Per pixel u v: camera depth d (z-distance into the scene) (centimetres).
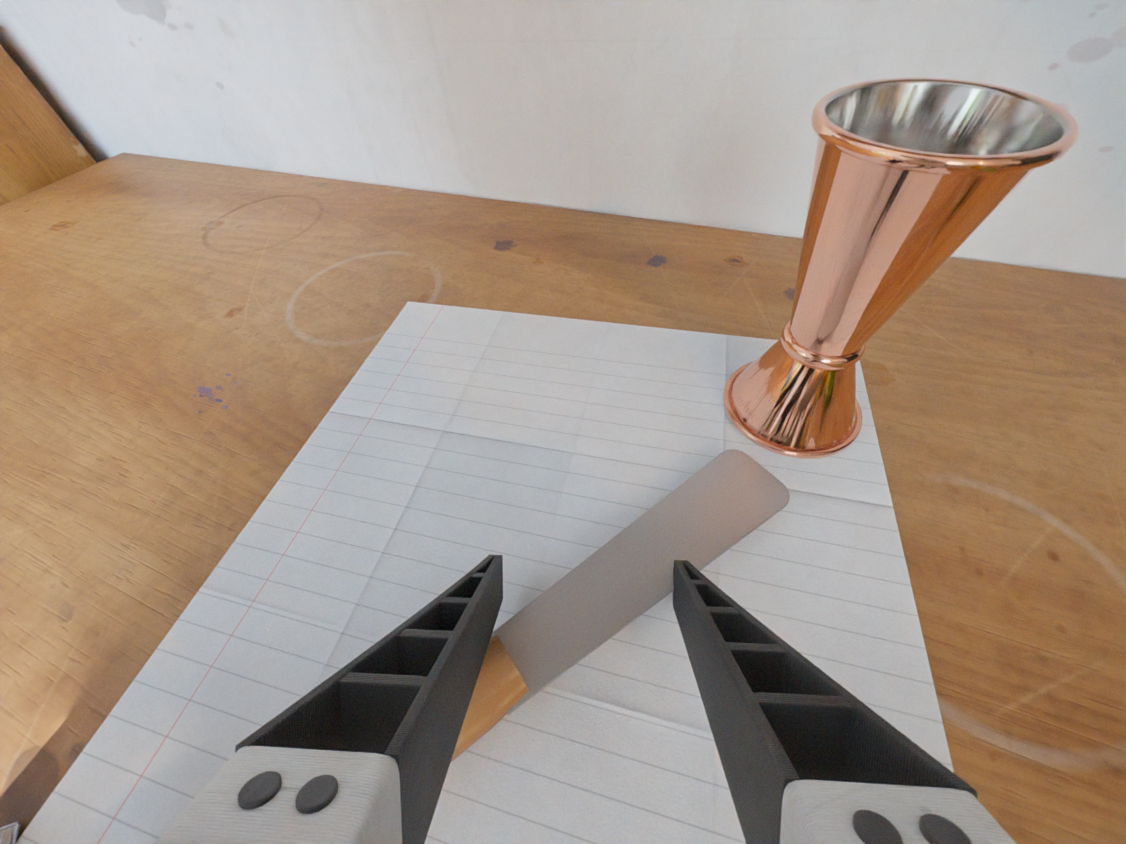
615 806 10.3
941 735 10.7
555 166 27.2
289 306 24.0
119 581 14.8
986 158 8.2
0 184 36.9
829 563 13.4
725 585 13.2
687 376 18.6
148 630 13.7
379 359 20.7
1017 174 8.7
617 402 18.0
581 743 11.1
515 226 27.6
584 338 20.5
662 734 11.1
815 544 13.8
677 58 21.1
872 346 19.0
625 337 20.4
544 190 28.7
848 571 13.2
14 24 35.5
